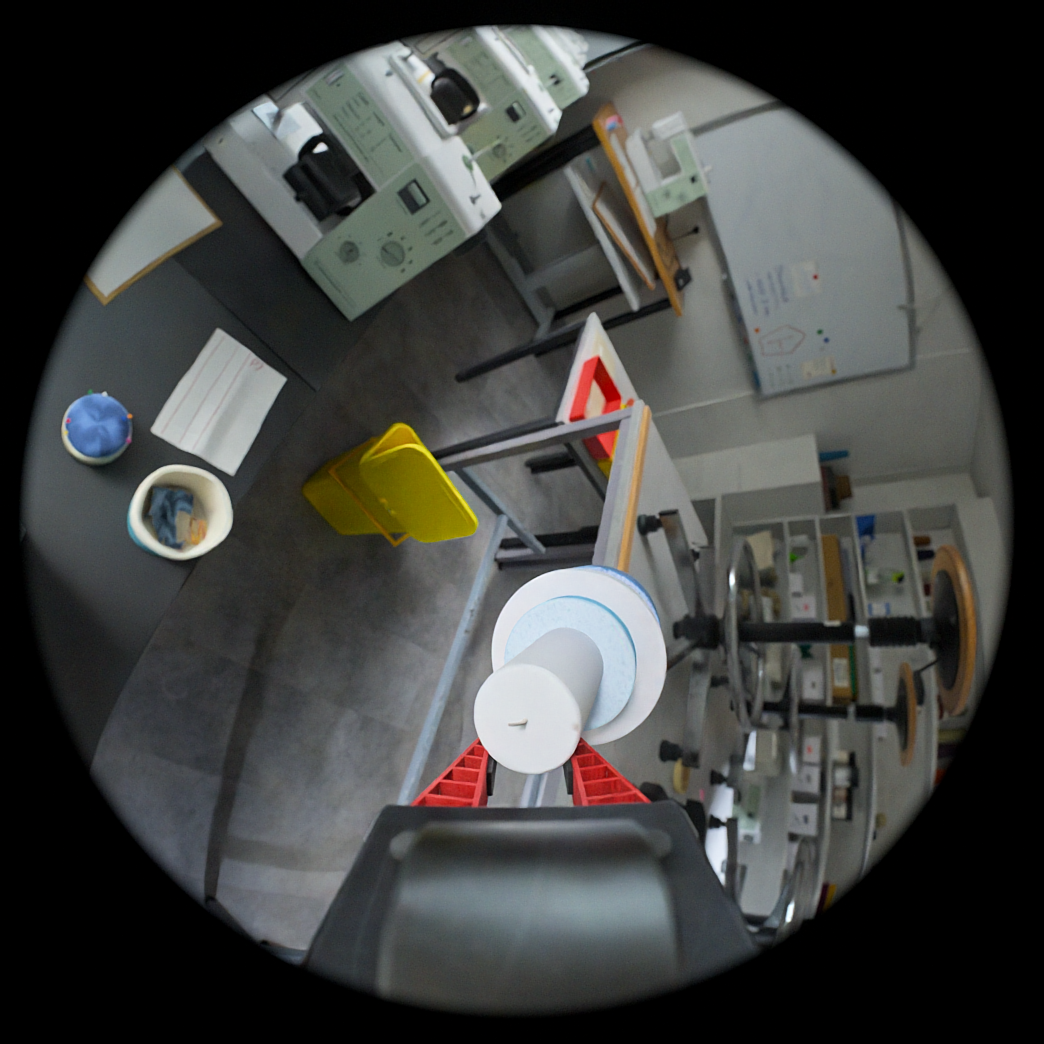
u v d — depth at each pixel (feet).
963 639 2.020
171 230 1.612
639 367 9.995
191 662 3.496
